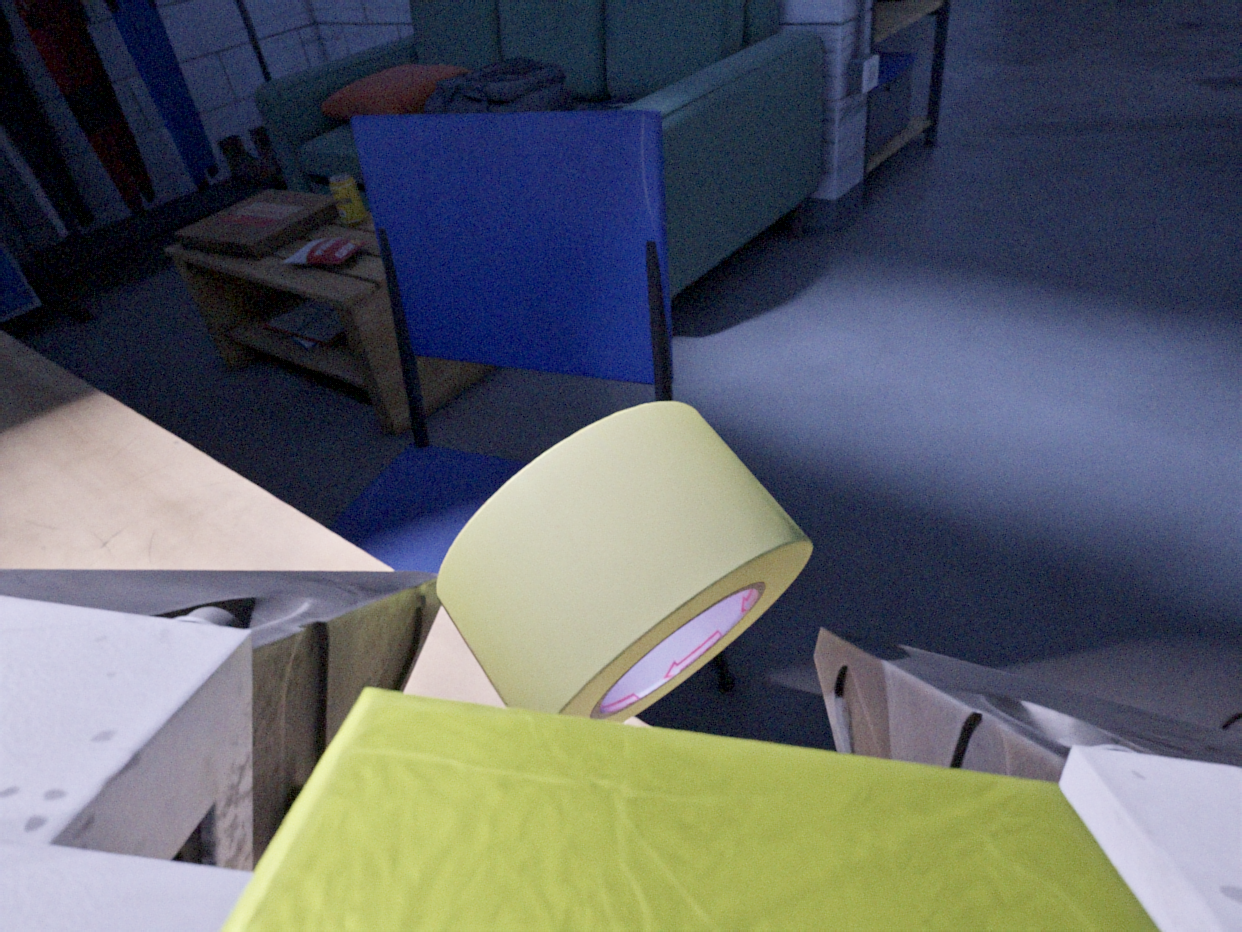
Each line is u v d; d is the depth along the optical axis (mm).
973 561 1449
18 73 2753
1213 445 1601
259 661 57
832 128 2439
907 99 2937
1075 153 2864
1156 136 2888
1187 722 80
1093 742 63
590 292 920
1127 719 77
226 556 574
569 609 91
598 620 90
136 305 2915
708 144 1981
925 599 1396
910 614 1375
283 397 2247
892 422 1796
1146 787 52
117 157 2970
